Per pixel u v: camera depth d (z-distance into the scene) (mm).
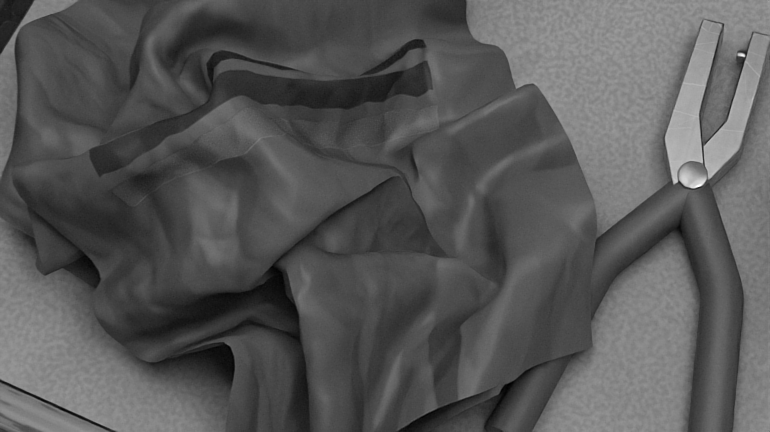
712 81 616
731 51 620
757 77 605
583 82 616
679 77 616
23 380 582
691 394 579
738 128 599
